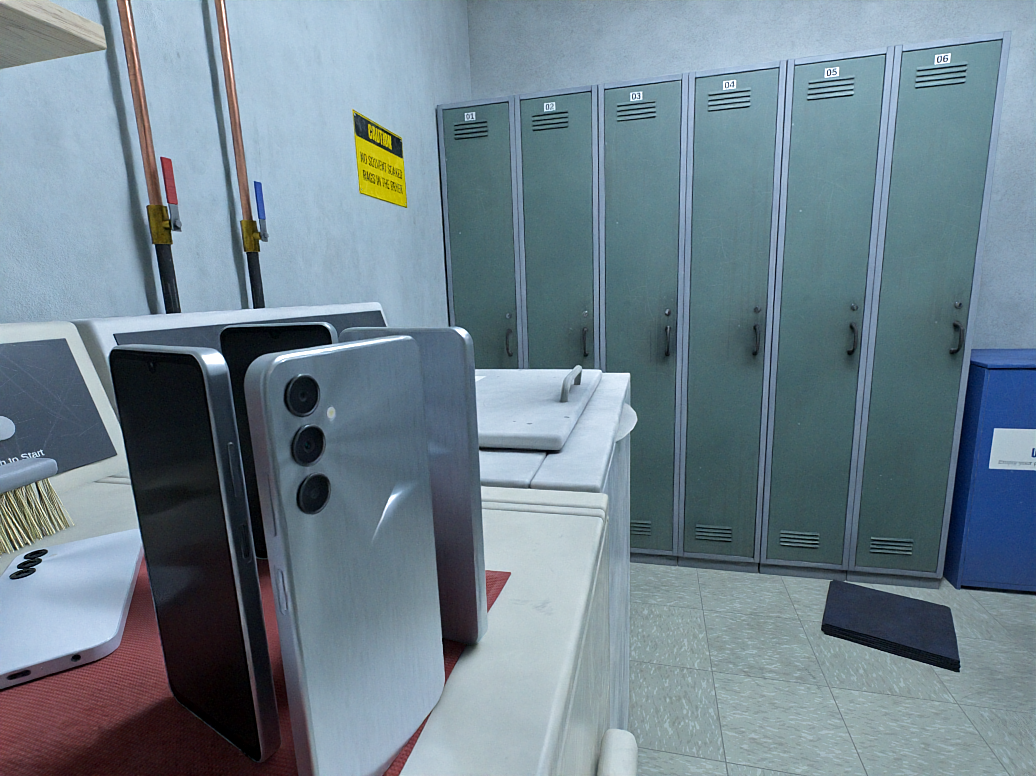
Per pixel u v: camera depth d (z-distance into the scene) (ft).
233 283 3.403
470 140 6.421
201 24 3.141
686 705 4.600
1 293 2.193
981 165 5.267
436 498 0.878
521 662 0.873
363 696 0.626
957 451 5.809
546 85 7.473
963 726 4.285
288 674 0.544
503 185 6.430
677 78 5.760
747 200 5.826
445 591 0.908
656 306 6.275
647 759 4.089
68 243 2.442
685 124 5.828
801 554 6.429
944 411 5.764
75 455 1.815
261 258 3.643
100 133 2.577
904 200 5.478
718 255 6.005
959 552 6.092
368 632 0.630
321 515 0.552
